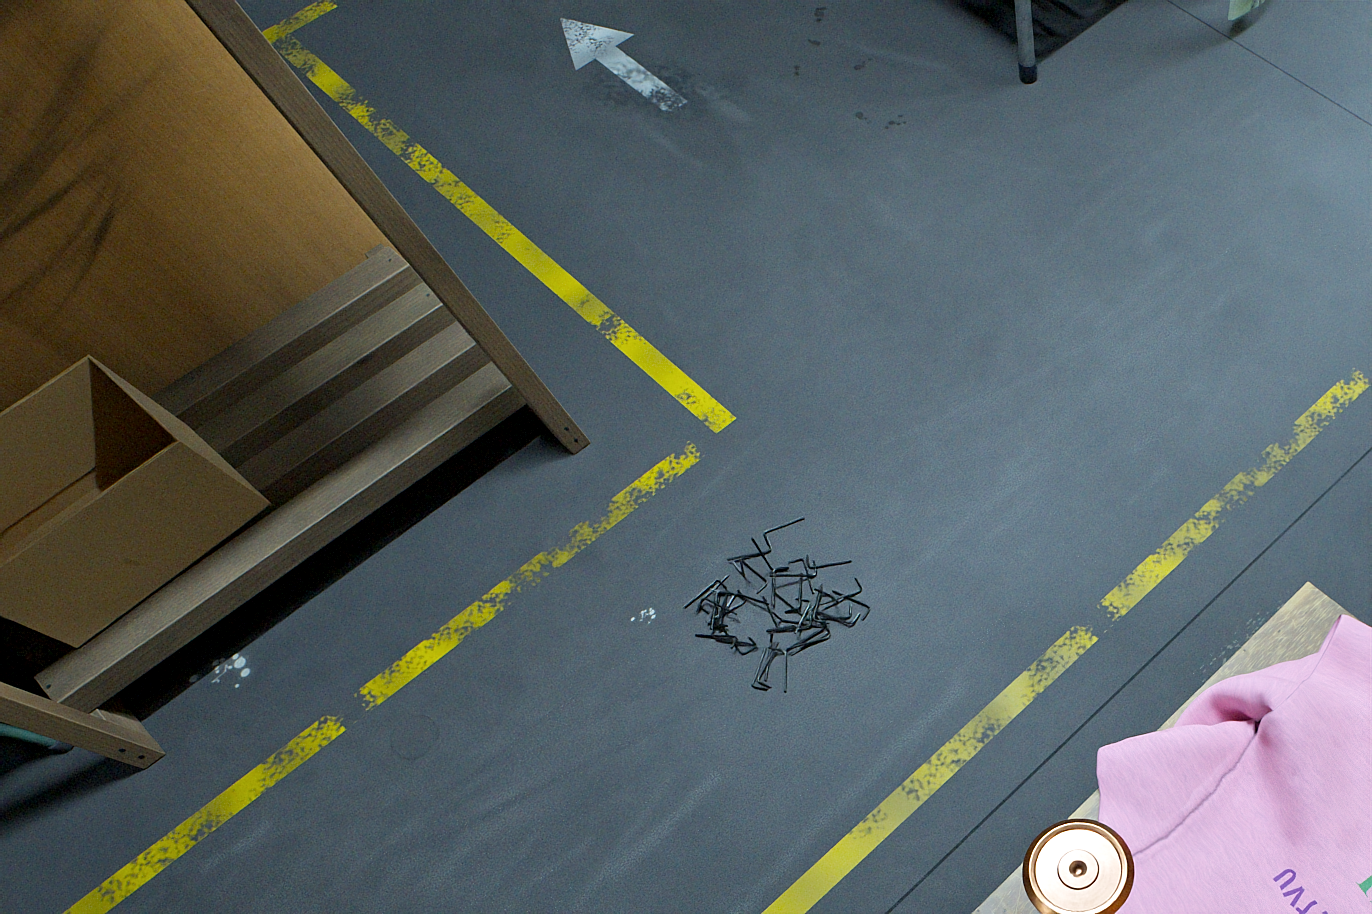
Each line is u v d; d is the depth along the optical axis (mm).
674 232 1544
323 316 1359
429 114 1633
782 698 1274
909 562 1342
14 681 1285
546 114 1632
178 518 1180
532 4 1724
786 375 1449
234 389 1335
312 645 1301
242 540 1238
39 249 1191
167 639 1209
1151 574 1334
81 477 1242
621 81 1657
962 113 1631
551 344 1470
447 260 1526
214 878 1195
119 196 1212
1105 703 1270
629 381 1446
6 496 1194
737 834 1212
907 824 1216
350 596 1326
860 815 1220
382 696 1276
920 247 1532
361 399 1312
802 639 1296
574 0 1727
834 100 1642
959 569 1338
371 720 1265
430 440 1289
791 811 1222
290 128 1290
